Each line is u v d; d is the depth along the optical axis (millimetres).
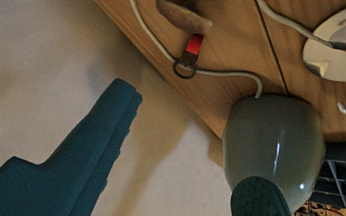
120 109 52
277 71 214
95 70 243
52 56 207
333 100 221
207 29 163
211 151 445
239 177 221
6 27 179
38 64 197
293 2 151
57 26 213
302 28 162
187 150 376
